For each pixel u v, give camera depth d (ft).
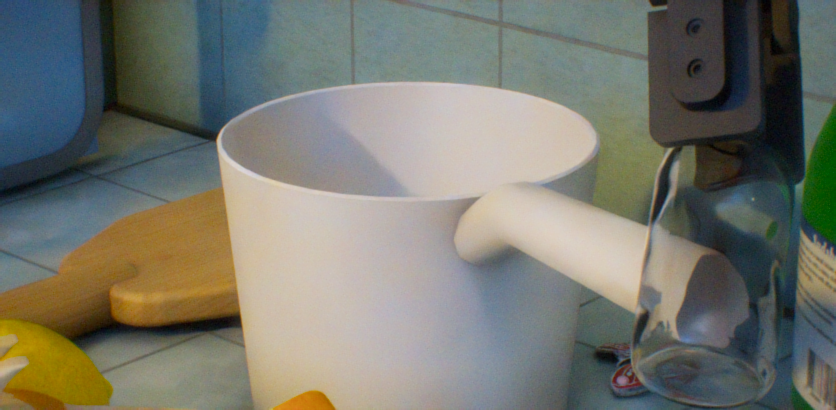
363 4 3.814
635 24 3.412
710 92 1.983
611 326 3.283
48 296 3.176
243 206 2.766
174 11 4.170
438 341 2.723
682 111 2.014
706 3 2.011
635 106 3.453
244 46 4.057
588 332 3.262
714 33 1.999
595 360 3.165
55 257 3.562
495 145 3.084
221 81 4.127
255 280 2.799
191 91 4.195
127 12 4.269
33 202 3.813
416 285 2.686
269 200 2.714
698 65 2.000
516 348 2.775
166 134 4.174
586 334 3.255
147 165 4.000
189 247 3.390
